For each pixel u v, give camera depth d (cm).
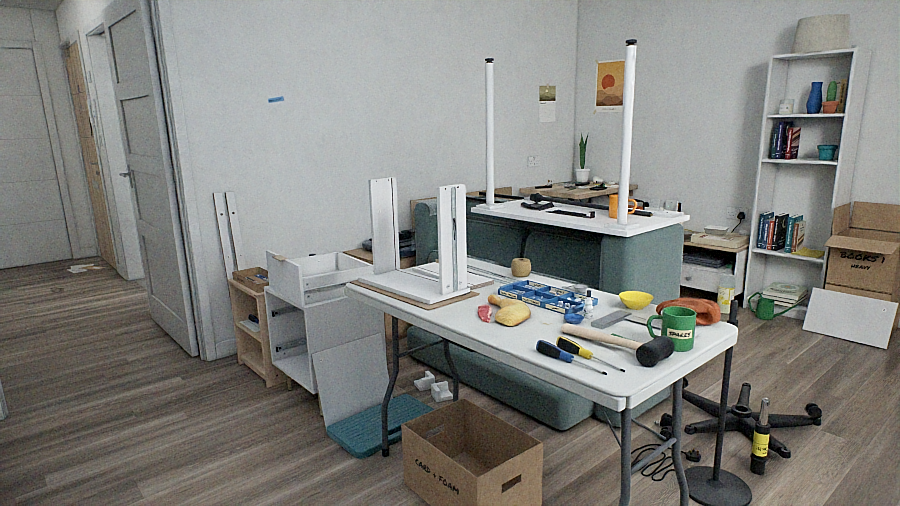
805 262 380.6
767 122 360.8
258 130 320.0
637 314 169.7
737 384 281.1
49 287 478.2
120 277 504.3
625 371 132.5
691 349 143.2
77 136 555.8
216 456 230.7
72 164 563.1
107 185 490.3
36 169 545.4
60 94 547.2
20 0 488.6
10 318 403.0
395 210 212.2
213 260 315.9
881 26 329.9
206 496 206.2
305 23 327.3
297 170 339.5
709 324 160.5
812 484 205.0
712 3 398.4
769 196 384.0
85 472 222.1
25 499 206.9
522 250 289.7
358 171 367.4
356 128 361.0
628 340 141.9
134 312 409.6
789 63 367.0
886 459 218.6
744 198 405.3
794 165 375.3
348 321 255.2
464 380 284.4
